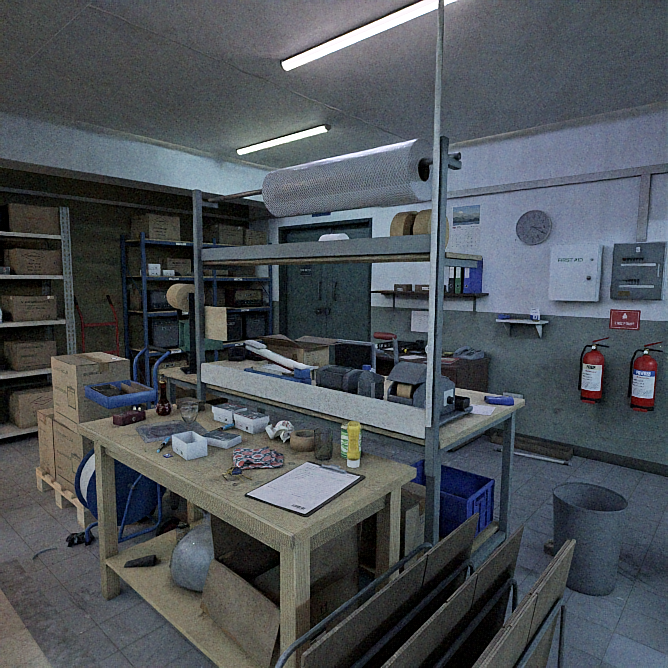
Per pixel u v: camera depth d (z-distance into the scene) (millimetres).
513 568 1353
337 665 974
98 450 2048
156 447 1778
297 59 2705
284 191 2092
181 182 4608
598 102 3398
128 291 5317
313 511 1289
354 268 5453
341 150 4706
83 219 4906
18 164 3696
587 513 2129
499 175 4169
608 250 3659
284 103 3465
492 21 2351
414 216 1787
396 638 1171
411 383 1712
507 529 2266
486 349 4372
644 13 2271
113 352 4987
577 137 3739
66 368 2762
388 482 1485
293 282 6136
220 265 2565
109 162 4093
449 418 1833
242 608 1535
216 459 1664
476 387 4184
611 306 3675
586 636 1929
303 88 3191
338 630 942
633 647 1873
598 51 2648
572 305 3859
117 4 2231
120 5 2239
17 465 3642
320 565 1523
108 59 2791
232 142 4460
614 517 2114
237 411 2068
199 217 2443
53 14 1676
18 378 4583
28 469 3568
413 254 1642
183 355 5896
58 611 2050
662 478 3494
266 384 2170
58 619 2002
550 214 3916
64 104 3519
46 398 4272
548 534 2706
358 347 4136
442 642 1037
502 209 4174
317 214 5624
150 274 5009
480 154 4267
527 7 2229
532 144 3966
